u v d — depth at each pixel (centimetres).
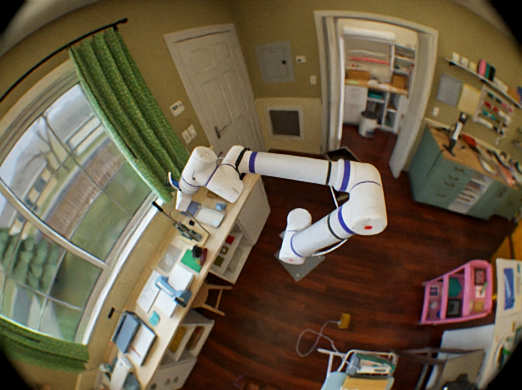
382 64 209.7
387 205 179.3
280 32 139.8
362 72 233.6
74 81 45.5
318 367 92.9
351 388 32.9
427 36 56.5
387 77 224.2
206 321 127.2
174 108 114.1
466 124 93.8
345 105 273.7
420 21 53.2
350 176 57.3
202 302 117.2
